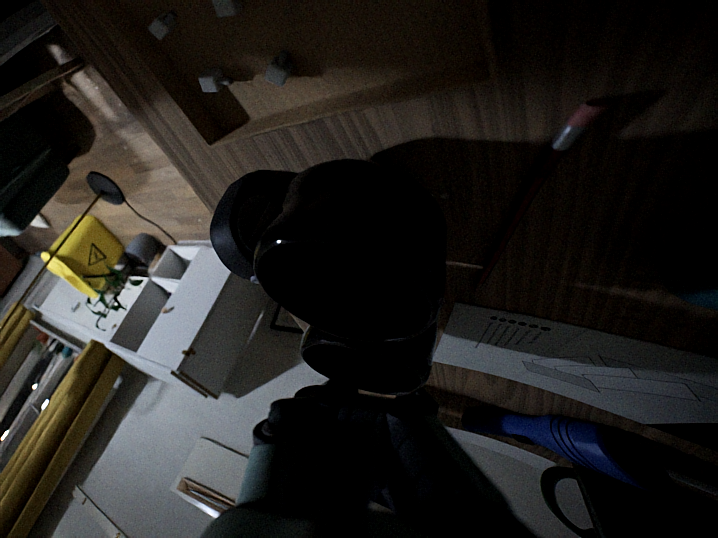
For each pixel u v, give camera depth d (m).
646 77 0.120
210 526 0.105
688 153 0.132
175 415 1.774
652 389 0.240
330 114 0.192
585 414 0.310
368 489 0.050
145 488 1.517
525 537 0.078
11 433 2.659
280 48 0.193
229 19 0.193
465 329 0.300
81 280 2.493
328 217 0.175
